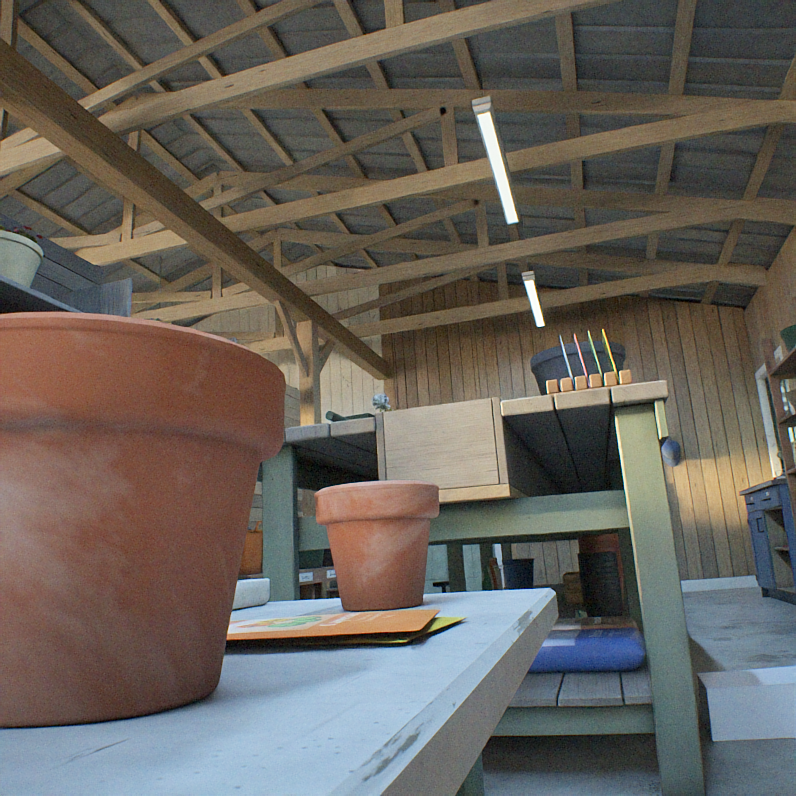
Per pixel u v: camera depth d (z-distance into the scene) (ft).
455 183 13.262
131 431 0.493
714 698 5.461
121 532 0.486
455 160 13.380
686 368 21.961
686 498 21.118
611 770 4.955
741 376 21.409
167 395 0.494
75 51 14.842
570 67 12.291
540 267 22.595
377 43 9.695
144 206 12.038
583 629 6.119
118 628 0.482
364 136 14.141
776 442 20.567
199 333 0.525
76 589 0.470
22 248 7.285
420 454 5.114
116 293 8.881
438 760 0.454
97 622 0.474
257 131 17.526
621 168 15.538
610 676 5.205
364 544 1.360
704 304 22.227
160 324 0.506
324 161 14.302
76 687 0.465
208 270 24.336
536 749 5.683
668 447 21.195
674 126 12.198
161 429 0.505
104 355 0.473
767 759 4.808
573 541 21.830
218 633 0.568
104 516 0.481
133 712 0.485
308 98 14.798
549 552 21.973
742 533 20.431
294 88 15.173
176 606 0.515
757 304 20.003
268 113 16.505
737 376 21.445
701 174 14.997
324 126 16.328
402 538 1.372
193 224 13.006
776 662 8.352
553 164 12.790
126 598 0.486
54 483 0.468
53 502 0.468
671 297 22.642
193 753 0.388
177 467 0.517
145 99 16.319
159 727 0.457
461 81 13.652
